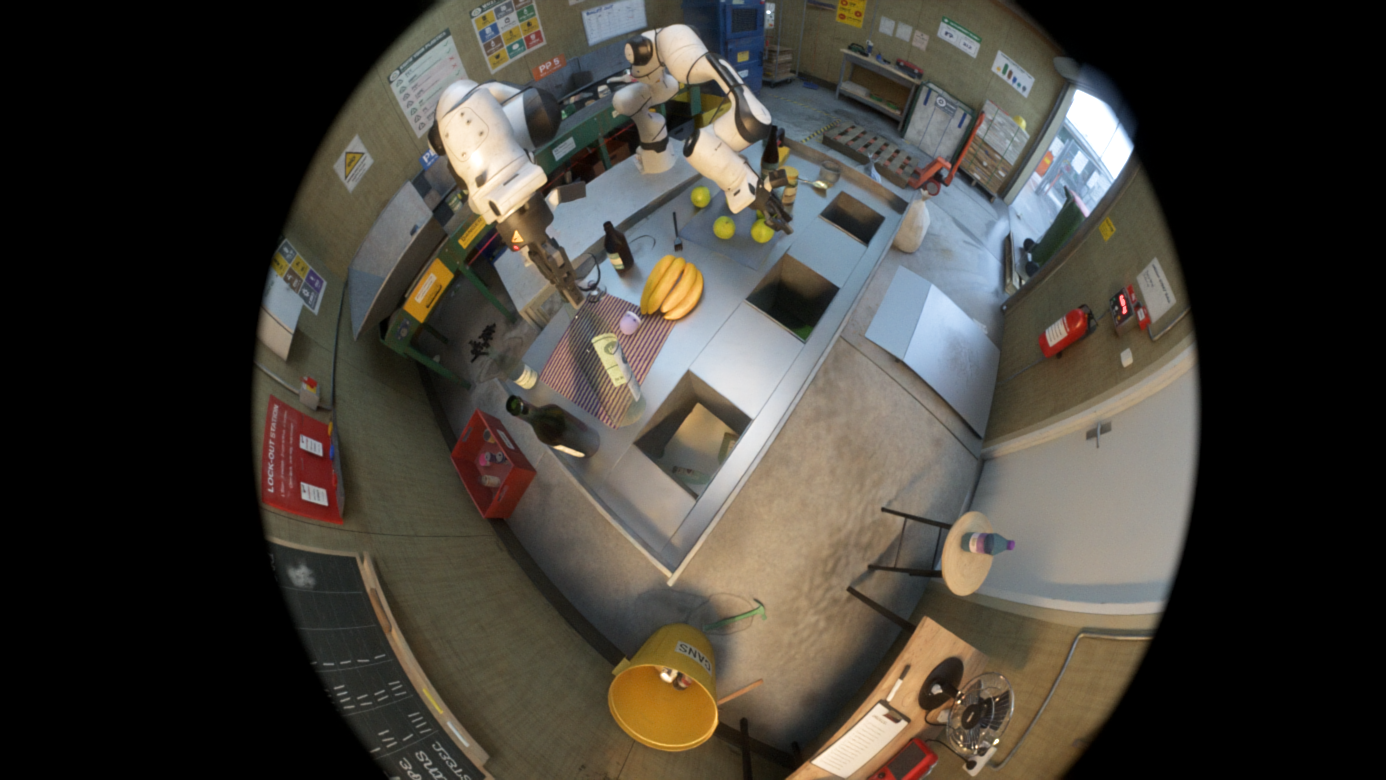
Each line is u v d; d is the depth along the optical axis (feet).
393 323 2.796
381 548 1.544
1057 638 1.109
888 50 5.904
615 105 2.202
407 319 3.049
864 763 1.673
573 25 3.239
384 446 2.585
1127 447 1.091
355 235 2.102
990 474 4.500
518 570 3.992
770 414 2.276
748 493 4.925
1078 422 2.308
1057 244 4.176
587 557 4.627
